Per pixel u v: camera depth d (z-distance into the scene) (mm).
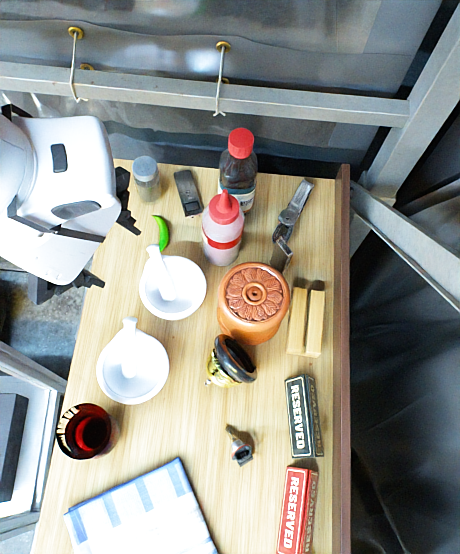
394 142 813
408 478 1524
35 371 1274
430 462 1404
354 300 1721
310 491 670
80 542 654
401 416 1588
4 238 352
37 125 352
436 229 1829
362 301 1721
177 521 674
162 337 776
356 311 1706
